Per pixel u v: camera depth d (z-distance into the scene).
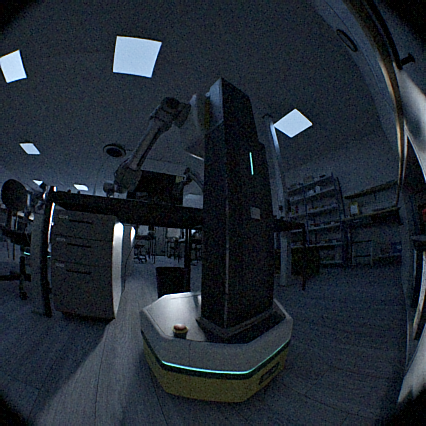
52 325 0.399
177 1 0.498
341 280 1.395
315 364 0.318
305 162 3.488
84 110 1.789
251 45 1.044
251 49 1.099
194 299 0.633
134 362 0.390
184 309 0.509
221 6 0.577
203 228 0.472
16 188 0.643
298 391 0.215
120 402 0.172
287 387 0.250
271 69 1.336
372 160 1.853
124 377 0.290
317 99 1.608
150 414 0.159
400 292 0.481
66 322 0.489
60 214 0.634
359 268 1.747
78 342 0.383
